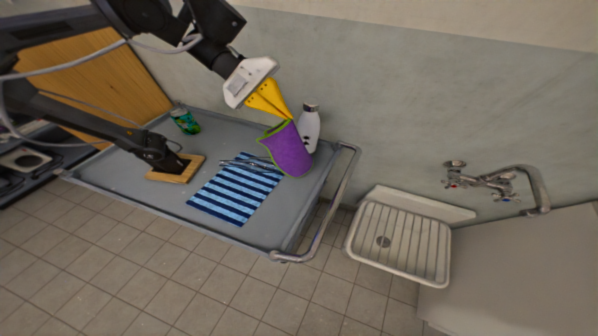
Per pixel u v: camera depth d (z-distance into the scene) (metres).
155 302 1.074
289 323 1.035
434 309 0.978
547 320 0.575
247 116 0.857
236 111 0.853
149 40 0.662
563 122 0.451
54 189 1.498
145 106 0.857
